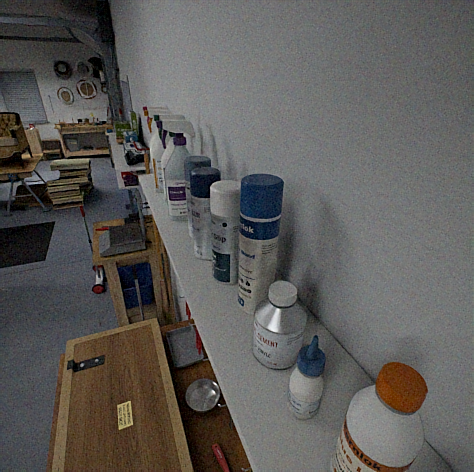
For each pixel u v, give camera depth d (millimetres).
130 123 2660
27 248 3990
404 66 296
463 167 262
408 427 235
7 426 2005
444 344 309
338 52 372
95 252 2272
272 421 365
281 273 623
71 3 4419
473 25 237
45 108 7581
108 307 3029
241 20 590
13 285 3311
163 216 878
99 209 5161
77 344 1431
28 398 2178
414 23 279
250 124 634
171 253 699
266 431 355
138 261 2453
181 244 737
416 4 275
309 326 504
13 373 2355
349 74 362
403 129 309
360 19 334
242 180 433
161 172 1007
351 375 423
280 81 502
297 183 508
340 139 395
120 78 3795
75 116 7904
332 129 406
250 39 570
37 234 4333
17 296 3152
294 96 473
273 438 348
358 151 370
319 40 399
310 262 514
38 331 2736
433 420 338
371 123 345
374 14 316
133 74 2489
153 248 2338
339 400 390
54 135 7921
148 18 1466
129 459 1010
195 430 1193
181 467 990
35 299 3116
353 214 398
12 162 5049
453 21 249
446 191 279
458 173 267
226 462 1082
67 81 7478
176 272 641
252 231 446
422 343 333
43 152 7667
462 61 248
